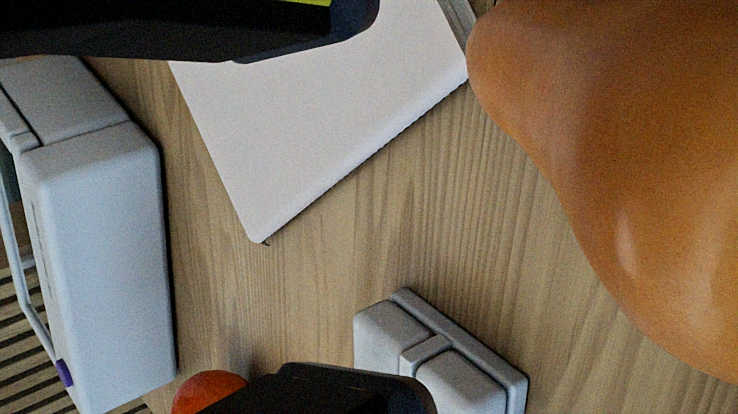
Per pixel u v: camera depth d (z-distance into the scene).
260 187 0.347
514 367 0.266
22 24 0.061
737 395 0.199
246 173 0.353
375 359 0.284
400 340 0.276
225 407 0.092
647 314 0.124
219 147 0.367
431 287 0.289
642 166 0.116
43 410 1.731
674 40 0.115
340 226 0.325
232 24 0.074
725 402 0.202
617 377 0.230
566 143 0.137
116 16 0.066
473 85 0.192
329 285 0.349
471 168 0.250
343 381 0.093
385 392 0.088
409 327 0.281
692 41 0.113
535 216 0.235
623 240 0.121
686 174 0.111
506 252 0.250
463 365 0.265
